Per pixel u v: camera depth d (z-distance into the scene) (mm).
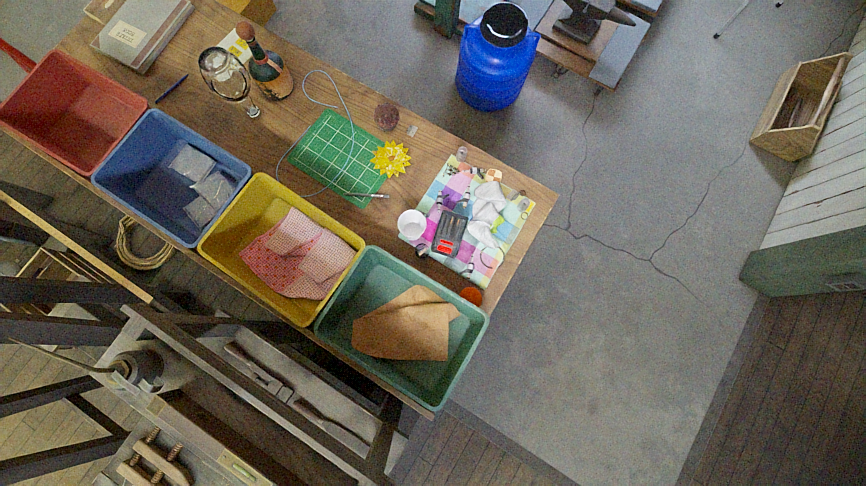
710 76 2224
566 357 1891
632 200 2064
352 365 1010
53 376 1892
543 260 1998
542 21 2160
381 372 942
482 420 1831
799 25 2293
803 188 1941
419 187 1180
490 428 1823
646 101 2192
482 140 2148
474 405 1847
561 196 2073
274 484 689
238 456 700
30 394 1356
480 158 1199
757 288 1932
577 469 1783
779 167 2098
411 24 2318
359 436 1102
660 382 1862
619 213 2049
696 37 2281
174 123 1087
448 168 1180
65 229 1629
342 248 1109
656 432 1814
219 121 1235
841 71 2028
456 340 1075
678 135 2145
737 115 2168
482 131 2160
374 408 1642
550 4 2178
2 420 1850
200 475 1083
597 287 1965
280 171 1195
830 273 1558
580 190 2079
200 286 1983
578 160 2117
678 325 1920
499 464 1790
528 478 1776
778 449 1794
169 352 808
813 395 1844
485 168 1192
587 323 1926
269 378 1124
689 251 2001
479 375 1877
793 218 1888
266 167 1199
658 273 1978
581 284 1969
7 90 2243
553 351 1898
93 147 1213
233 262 1095
